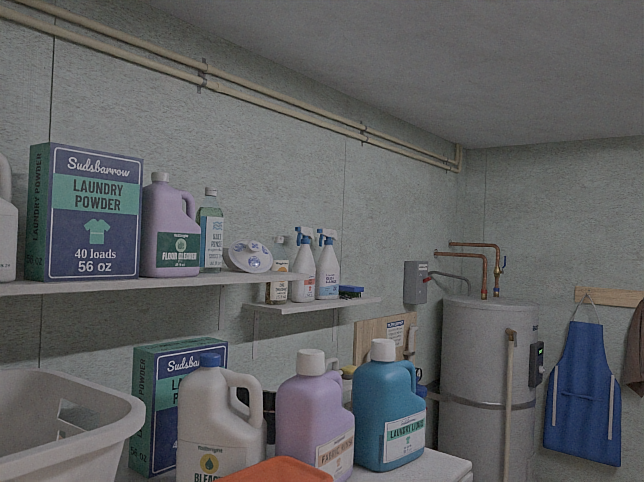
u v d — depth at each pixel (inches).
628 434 104.46
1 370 33.06
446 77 74.45
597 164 109.49
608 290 106.91
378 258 94.79
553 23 55.42
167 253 45.02
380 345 45.60
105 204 40.41
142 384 42.27
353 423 43.15
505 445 98.38
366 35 60.69
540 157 116.64
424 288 103.79
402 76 74.82
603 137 108.39
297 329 76.56
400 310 102.19
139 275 44.94
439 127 105.60
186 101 59.26
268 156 70.48
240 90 65.96
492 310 100.94
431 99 85.84
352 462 43.20
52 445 21.81
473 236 125.63
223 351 46.95
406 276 102.32
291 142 74.25
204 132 61.49
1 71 43.80
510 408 98.21
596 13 52.71
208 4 54.36
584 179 110.94
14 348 45.27
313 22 57.72
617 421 102.47
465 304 103.64
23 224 45.56
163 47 56.58
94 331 51.14
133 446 42.83
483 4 51.79
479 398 101.45
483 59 66.78
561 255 113.27
